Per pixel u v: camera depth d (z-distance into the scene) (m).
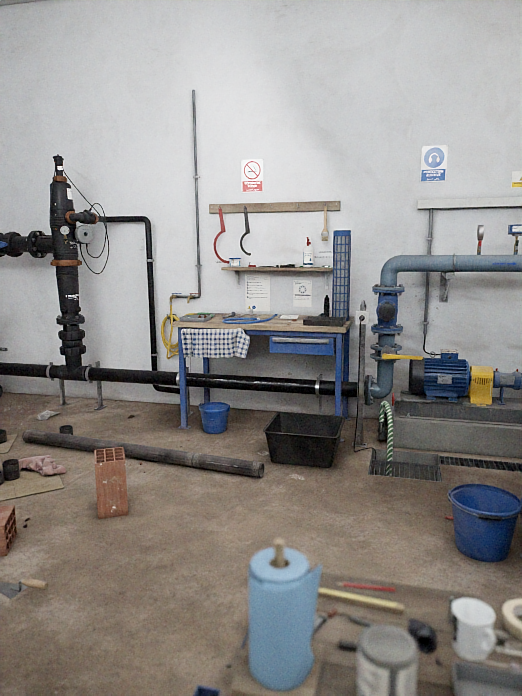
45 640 1.959
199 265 4.498
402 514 2.837
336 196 4.155
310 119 4.102
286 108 4.132
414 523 2.746
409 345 4.218
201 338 3.914
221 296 4.536
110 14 4.344
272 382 4.108
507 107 3.762
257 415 4.488
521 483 3.198
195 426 4.227
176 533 2.665
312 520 2.780
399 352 4.248
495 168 3.848
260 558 1.089
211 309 4.580
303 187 4.205
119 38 4.361
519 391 4.076
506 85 3.741
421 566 2.383
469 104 3.817
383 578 2.299
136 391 4.906
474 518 2.375
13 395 5.149
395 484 3.189
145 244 4.625
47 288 4.945
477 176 3.885
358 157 4.064
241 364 4.601
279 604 1.020
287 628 1.031
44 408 4.729
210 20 4.158
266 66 4.114
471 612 1.204
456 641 1.169
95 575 2.335
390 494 3.062
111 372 4.450
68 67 4.513
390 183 4.040
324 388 4.005
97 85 4.477
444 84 3.834
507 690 1.073
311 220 4.235
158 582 2.282
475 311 4.052
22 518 2.828
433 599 1.346
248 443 3.858
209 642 1.939
